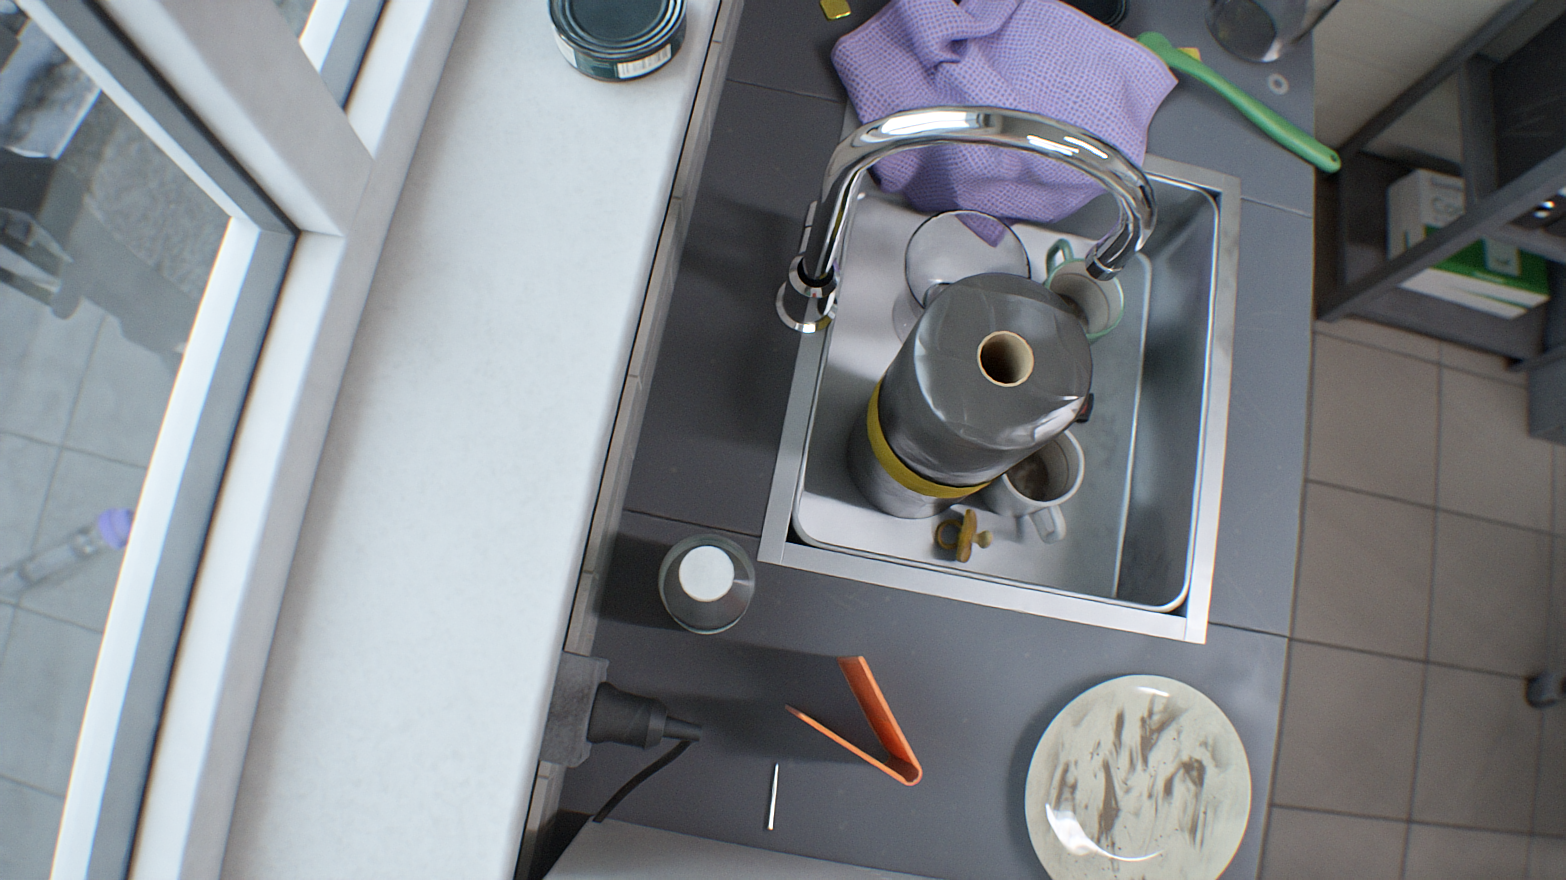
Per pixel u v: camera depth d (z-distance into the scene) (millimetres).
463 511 555
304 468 536
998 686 825
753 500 849
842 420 1026
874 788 801
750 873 666
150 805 462
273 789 515
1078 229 1071
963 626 835
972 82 910
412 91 573
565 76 619
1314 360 1878
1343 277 1822
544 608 546
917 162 987
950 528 1008
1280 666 840
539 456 565
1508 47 1492
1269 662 841
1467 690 1748
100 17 328
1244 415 890
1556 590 1803
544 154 606
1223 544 862
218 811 489
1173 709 817
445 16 593
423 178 598
